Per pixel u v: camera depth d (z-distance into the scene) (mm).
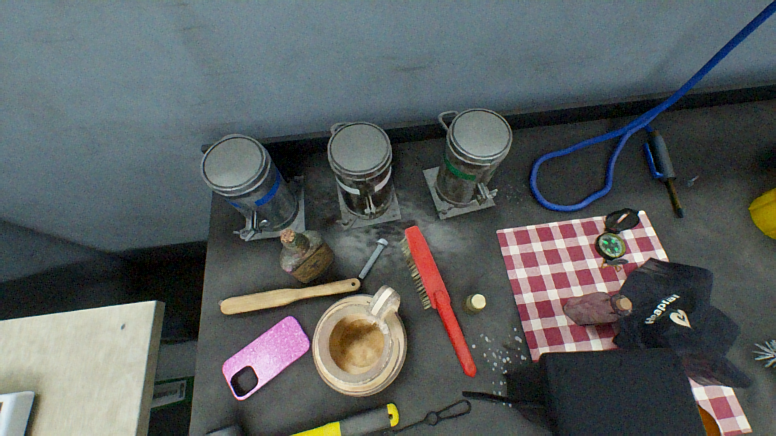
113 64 530
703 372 527
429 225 685
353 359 576
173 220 1096
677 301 579
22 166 736
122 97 594
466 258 655
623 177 725
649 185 716
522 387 493
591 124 783
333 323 490
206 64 553
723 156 743
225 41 519
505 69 655
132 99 601
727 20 614
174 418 1083
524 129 780
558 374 404
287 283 640
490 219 689
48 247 1066
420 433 538
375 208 580
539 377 458
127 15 462
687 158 742
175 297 1419
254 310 620
